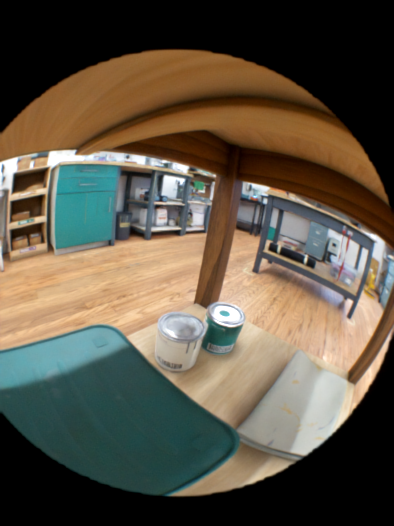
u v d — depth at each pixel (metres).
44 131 0.104
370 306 1.380
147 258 1.790
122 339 0.279
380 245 1.852
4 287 0.927
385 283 1.363
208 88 0.063
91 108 0.087
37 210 1.649
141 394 0.194
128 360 0.242
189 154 0.393
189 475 0.085
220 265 0.639
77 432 0.115
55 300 0.978
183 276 1.534
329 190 0.335
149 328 0.565
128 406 0.173
